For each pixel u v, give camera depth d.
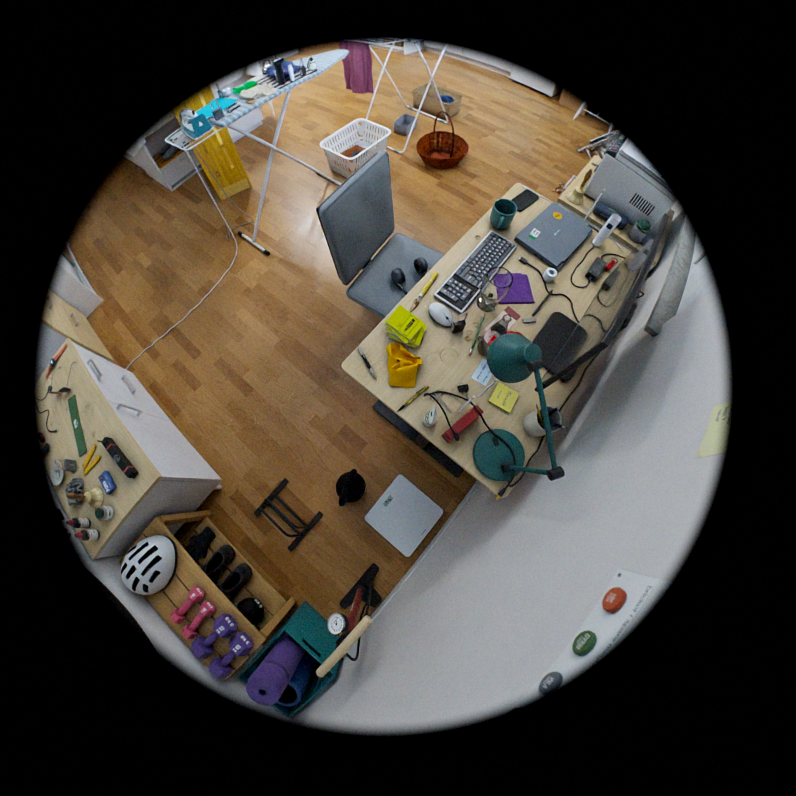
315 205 2.223
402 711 0.560
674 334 0.706
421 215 2.164
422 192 2.239
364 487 1.519
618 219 1.042
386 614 1.250
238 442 1.691
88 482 1.062
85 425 1.136
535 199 1.243
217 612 1.060
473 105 2.640
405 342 1.011
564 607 0.445
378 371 1.023
